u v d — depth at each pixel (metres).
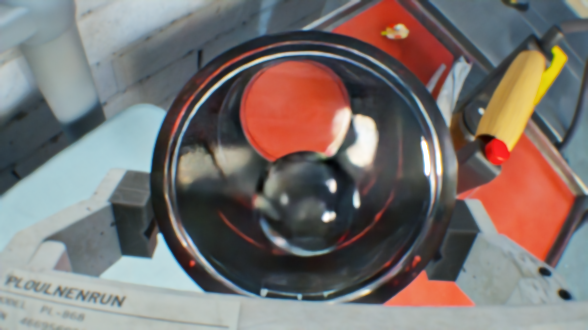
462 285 0.103
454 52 0.482
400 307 0.065
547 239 0.409
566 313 0.063
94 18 0.470
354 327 0.060
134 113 0.335
